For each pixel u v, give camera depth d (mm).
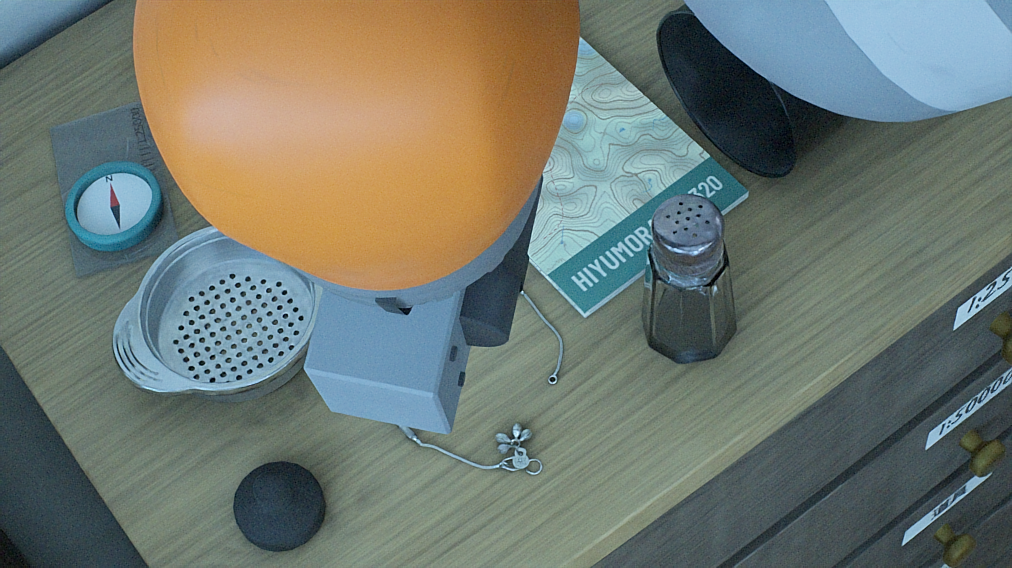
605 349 934
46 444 1380
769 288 944
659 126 997
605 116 1003
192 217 999
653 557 967
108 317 969
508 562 877
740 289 945
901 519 1229
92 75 1058
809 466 1023
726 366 923
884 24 406
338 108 476
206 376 943
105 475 920
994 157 975
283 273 971
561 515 888
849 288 940
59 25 1096
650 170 982
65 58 1067
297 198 497
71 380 951
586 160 989
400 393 683
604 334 939
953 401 1112
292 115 477
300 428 925
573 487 895
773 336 929
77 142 1033
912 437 1108
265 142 483
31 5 1071
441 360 682
